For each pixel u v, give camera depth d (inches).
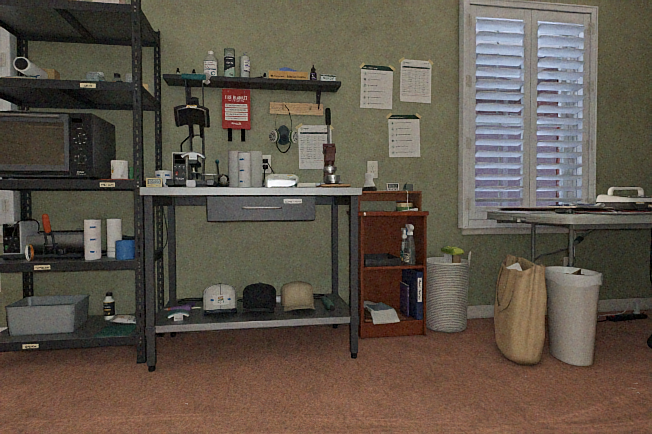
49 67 95.53
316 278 106.66
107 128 89.63
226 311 83.57
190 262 101.62
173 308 87.33
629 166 120.28
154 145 99.59
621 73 119.05
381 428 58.31
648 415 61.57
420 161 110.23
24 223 84.76
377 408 63.97
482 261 113.81
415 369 78.83
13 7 80.56
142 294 82.03
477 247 113.46
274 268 104.89
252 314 85.78
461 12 109.46
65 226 96.96
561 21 113.60
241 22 102.01
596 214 84.46
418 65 109.43
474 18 109.47
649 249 122.08
